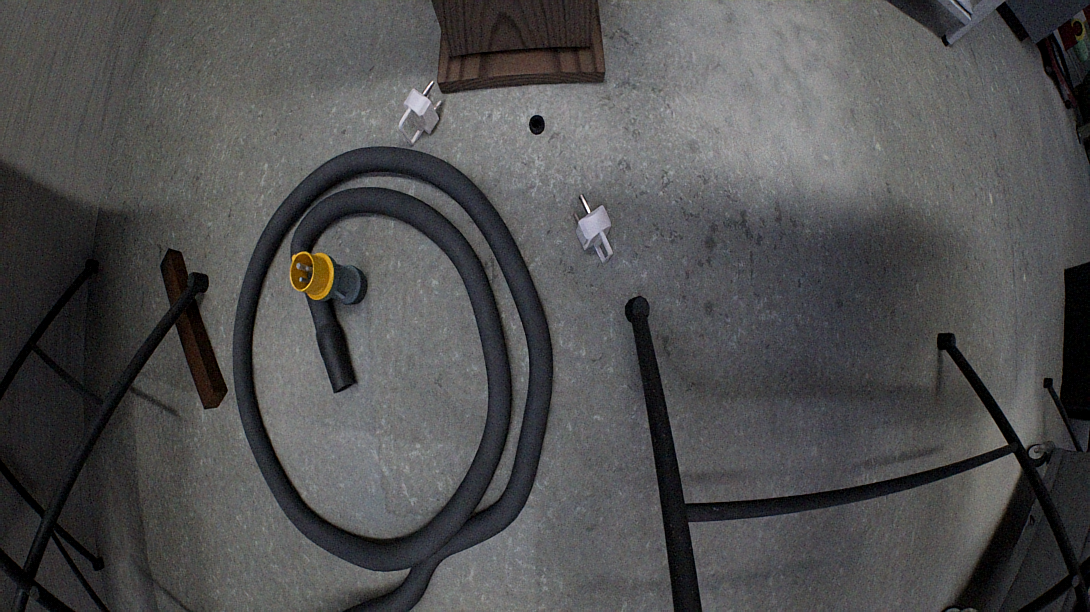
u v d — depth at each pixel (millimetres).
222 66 596
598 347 533
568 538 509
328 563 506
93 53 446
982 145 562
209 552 503
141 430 525
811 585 489
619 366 530
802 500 292
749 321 532
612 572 503
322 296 433
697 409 523
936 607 460
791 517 503
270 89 583
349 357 536
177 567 497
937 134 563
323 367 535
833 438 512
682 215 548
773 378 524
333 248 551
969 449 494
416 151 530
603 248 545
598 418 524
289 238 554
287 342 539
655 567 502
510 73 540
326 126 571
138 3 561
